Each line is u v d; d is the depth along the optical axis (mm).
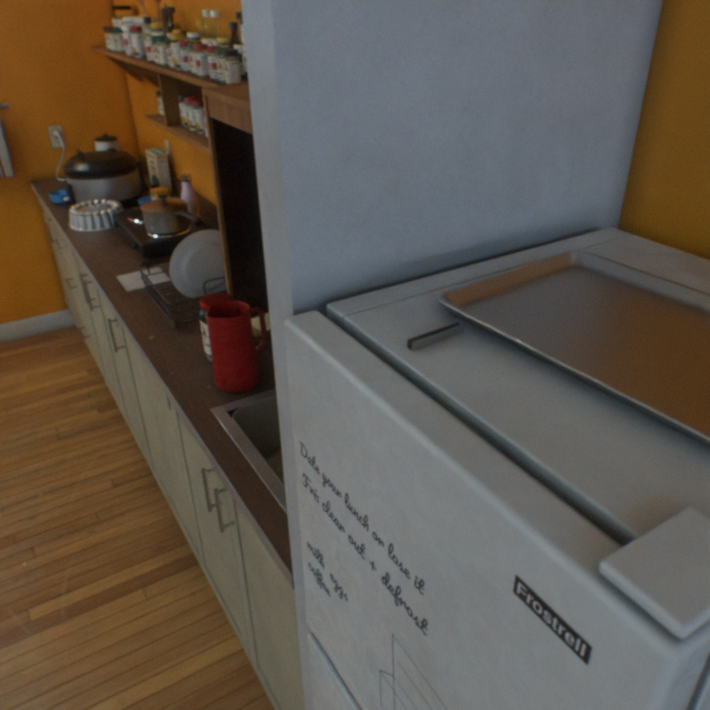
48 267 3822
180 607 2206
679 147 973
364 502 722
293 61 690
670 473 525
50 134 3529
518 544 490
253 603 1665
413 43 755
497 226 953
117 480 2776
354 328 763
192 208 2790
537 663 513
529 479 525
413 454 594
